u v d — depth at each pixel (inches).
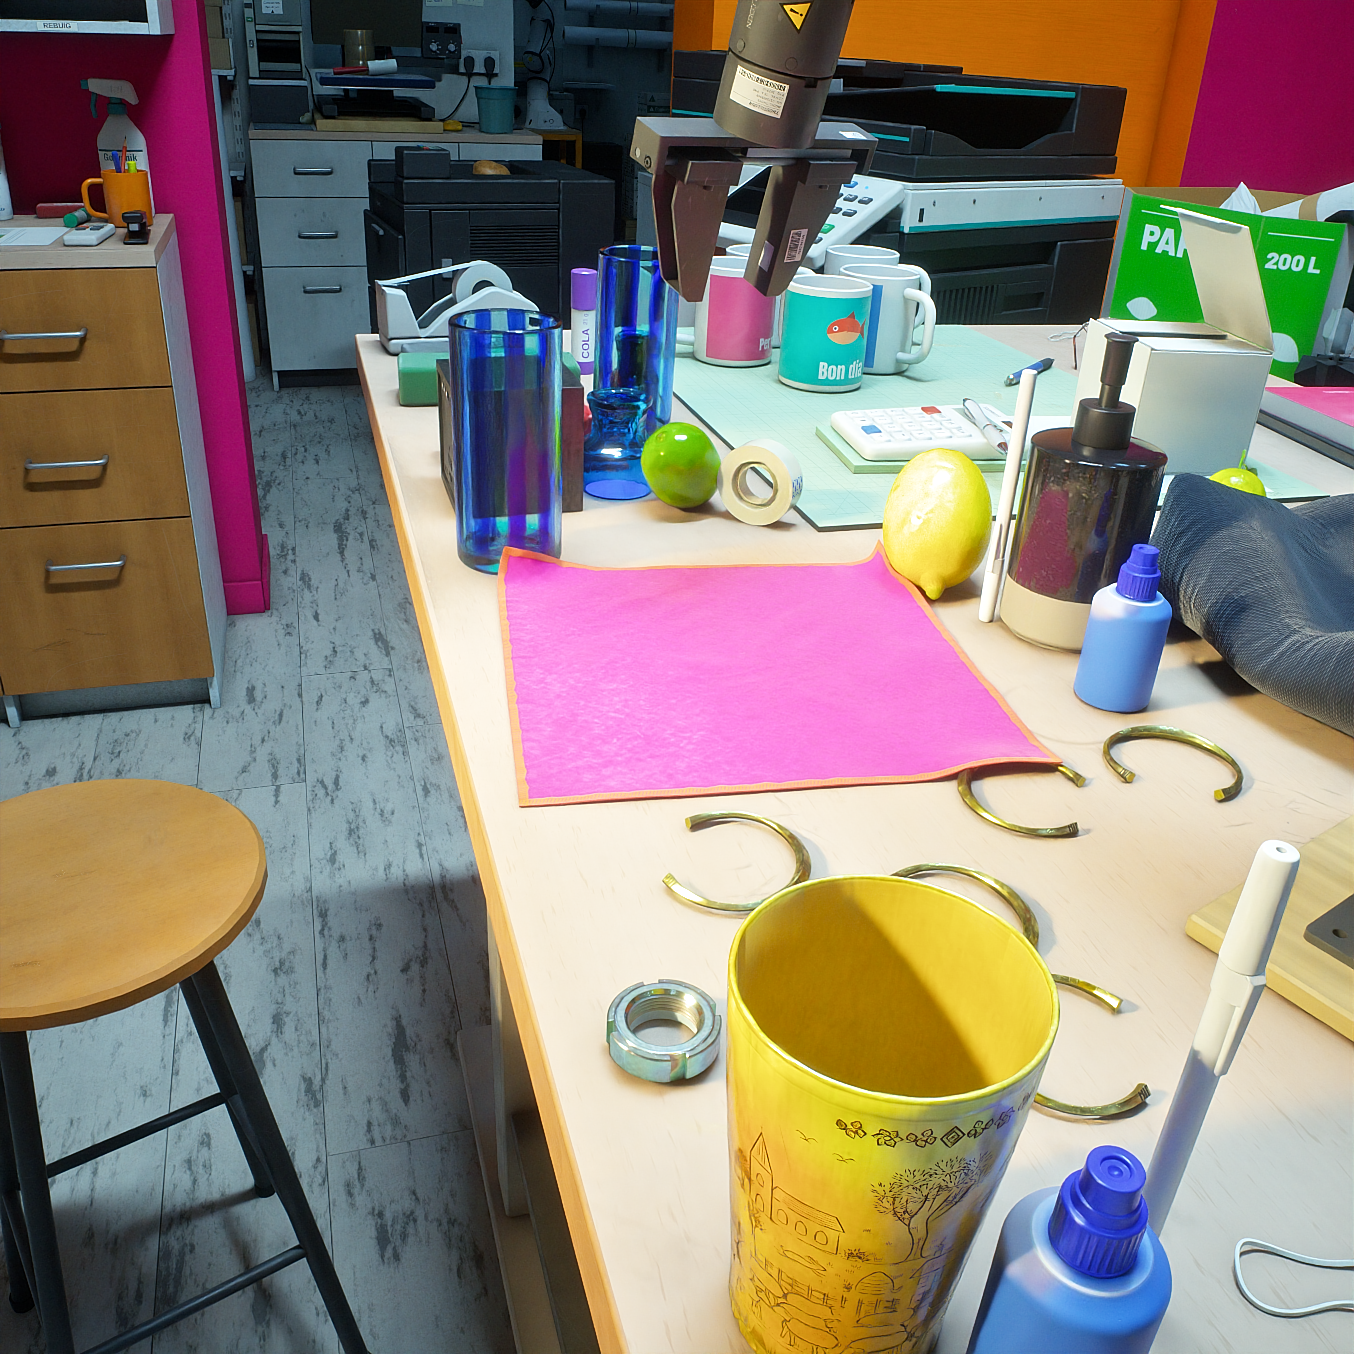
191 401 94.54
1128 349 24.53
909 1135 9.41
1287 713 24.74
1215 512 26.70
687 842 19.71
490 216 115.03
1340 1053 16.10
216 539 105.82
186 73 89.51
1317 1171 14.31
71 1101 59.92
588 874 18.83
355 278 172.40
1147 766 22.57
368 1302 51.33
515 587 28.09
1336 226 69.21
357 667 102.42
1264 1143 14.67
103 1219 54.04
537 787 20.82
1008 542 32.63
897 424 38.55
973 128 85.90
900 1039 12.41
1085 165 81.82
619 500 33.95
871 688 24.66
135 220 78.92
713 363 47.63
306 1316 50.56
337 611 111.89
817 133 26.03
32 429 80.87
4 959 34.52
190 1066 62.50
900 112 90.47
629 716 23.10
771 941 11.54
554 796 20.61
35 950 34.94
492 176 115.67
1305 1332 12.40
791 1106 9.74
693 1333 12.15
